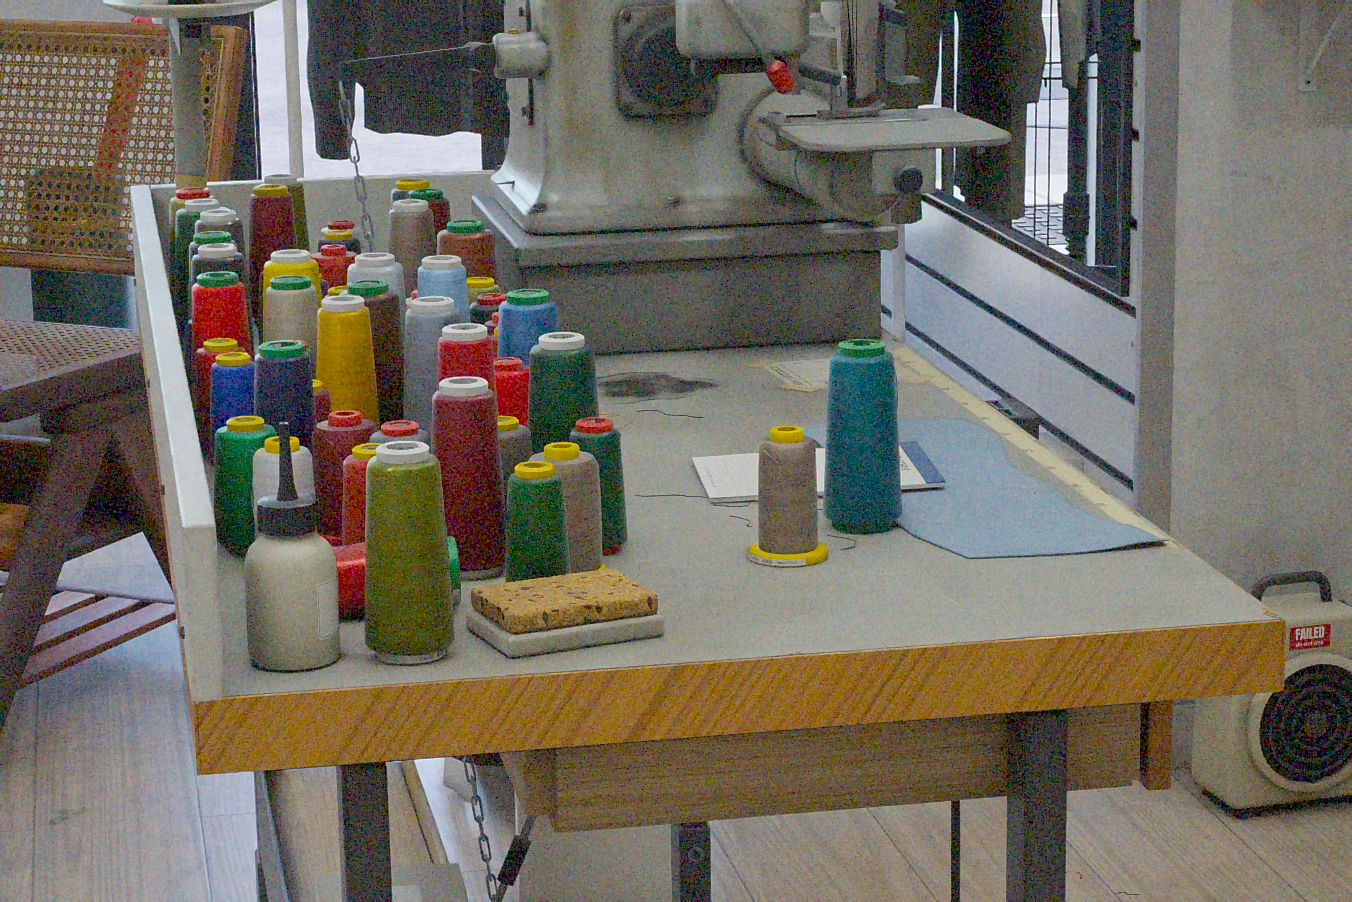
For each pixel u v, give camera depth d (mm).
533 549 1695
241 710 1565
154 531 3940
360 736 1580
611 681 1599
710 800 1747
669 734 1611
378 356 2063
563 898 3180
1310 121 3462
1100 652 1647
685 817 1760
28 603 3709
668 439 2103
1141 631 1649
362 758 1583
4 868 3351
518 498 1693
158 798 3562
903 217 4133
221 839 3427
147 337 2249
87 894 3272
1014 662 1639
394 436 1799
